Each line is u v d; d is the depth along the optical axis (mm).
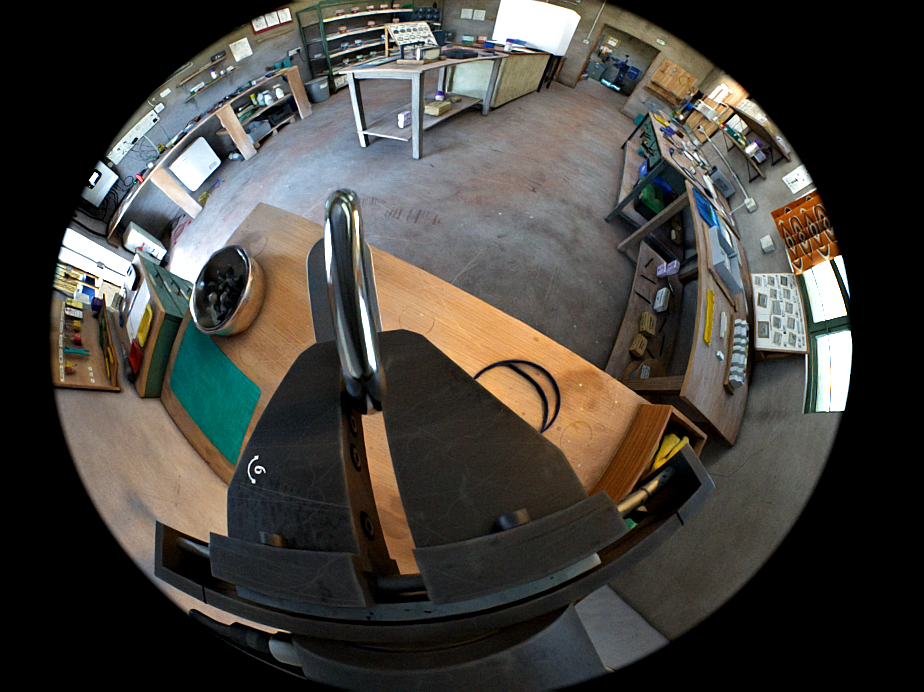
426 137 1563
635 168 1489
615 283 1444
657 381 639
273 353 469
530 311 1365
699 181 714
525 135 1659
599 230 1509
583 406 496
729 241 601
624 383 818
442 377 71
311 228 520
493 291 1368
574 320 1376
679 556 308
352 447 60
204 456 399
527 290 1383
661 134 796
